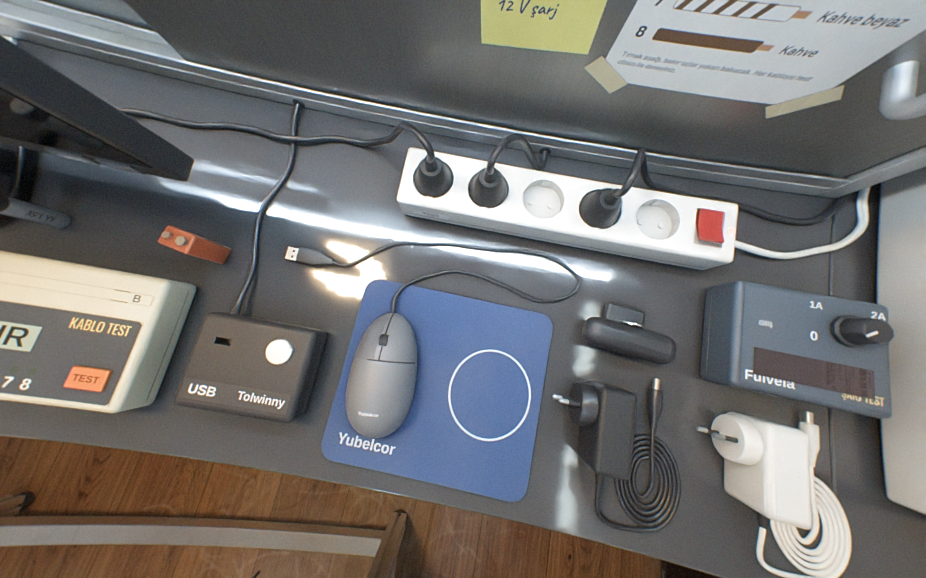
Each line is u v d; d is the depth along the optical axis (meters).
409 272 0.337
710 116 0.277
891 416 0.304
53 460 0.984
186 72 0.354
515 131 0.332
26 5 0.356
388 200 0.350
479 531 0.952
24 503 0.952
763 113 0.268
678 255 0.306
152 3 0.287
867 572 0.300
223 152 0.357
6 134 0.258
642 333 0.296
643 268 0.339
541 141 0.338
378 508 0.961
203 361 0.294
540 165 0.337
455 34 0.247
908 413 0.296
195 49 0.326
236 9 0.271
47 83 0.198
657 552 0.299
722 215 0.305
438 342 0.323
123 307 0.295
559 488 0.306
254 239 0.337
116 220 0.345
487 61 0.263
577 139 0.332
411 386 0.299
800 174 0.325
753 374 0.282
